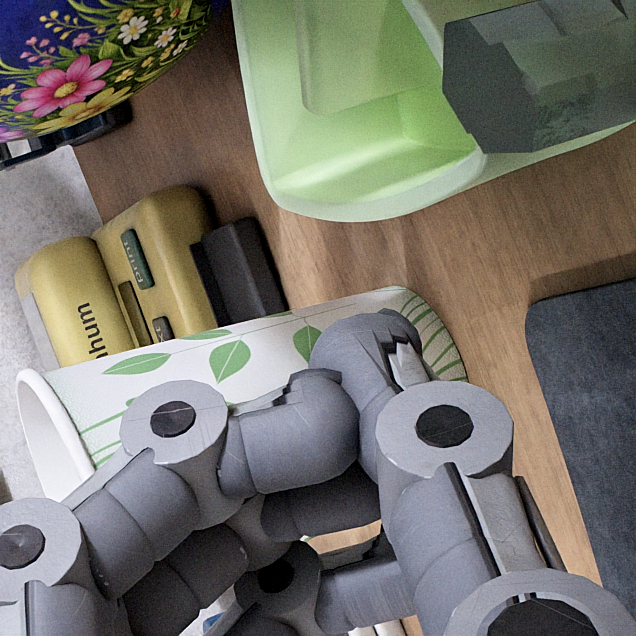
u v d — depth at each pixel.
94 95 0.344
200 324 0.446
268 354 0.306
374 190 0.246
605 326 0.241
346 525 0.179
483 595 0.130
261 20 0.254
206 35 0.386
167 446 0.161
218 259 0.432
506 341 0.288
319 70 0.229
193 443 0.160
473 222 0.280
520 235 0.263
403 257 0.322
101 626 0.152
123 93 0.353
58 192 0.636
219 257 0.430
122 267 0.491
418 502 0.146
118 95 0.353
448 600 0.136
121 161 0.537
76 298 0.512
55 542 0.156
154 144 0.484
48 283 0.511
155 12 0.328
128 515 0.158
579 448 0.269
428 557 0.141
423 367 0.168
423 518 0.144
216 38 0.380
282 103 0.267
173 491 0.160
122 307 0.517
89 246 0.514
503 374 0.296
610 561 0.274
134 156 0.516
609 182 0.224
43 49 0.320
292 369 0.304
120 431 0.165
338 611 0.187
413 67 0.236
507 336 0.287
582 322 0.248
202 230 0.442
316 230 0.370
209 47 0.388
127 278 0.490
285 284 0.412
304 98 0.234
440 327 0.315
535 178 0.248
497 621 0.126
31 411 0.343
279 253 0.406
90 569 0.157
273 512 0.178
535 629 0.124
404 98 0.272
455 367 0.313
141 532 0.159
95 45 0.325
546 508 0.300
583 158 0.229
